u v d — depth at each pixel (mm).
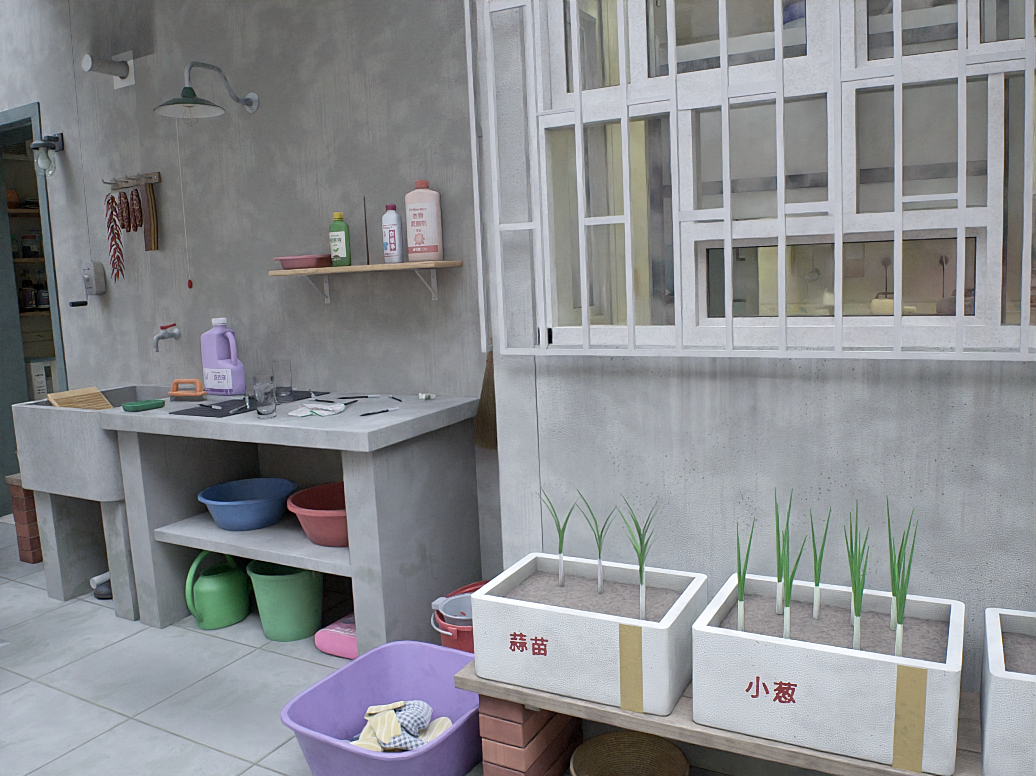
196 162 3269
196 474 3053
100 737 2211
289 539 2723
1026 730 1298
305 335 3115
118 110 3456
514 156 1987
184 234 3359
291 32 2947
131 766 2070
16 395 4556
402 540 2461
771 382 1770
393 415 2502
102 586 3225
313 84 2931
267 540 2721
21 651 2764
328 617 2983
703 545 1896
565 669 1705
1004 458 1571
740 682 1526
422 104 2725
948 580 1651
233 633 2872
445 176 2721
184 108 2896
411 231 2672
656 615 1739
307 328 3105
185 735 2214
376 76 2797
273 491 3060
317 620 2849
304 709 2019
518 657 1755
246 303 3242
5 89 3835
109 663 2661
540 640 1723
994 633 1460
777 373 1761
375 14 2764
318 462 3175
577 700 1700
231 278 3263
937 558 1656
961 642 1435
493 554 2843
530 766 1830
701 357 1837
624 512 1981
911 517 1550
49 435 3003
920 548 1669
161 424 2676
